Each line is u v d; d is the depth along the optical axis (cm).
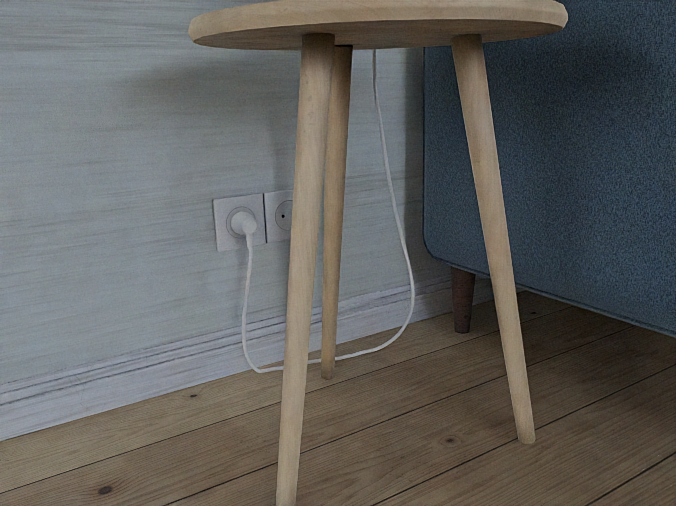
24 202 80.4
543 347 107.9
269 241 100.3
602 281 81.1
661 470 73.1
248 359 99.3
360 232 111.0
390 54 106.8
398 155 112.2
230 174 95.2
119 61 83.2
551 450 77.7
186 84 88.7
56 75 79.4
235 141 94.5
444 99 100.5
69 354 87.4
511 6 52.1
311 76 60.6
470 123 69.3
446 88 99.6
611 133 76.6
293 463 66.0
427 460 76.4
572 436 80.6
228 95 92.5
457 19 51.1
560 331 114.5
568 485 70.9
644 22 70.7
